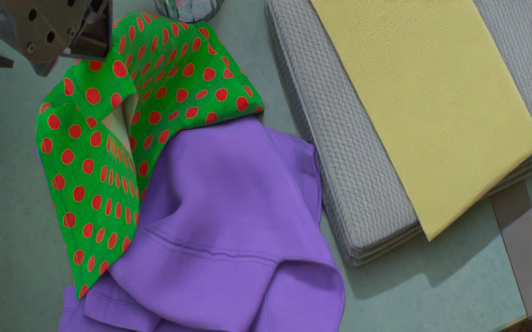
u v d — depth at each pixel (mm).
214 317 1152
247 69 1234
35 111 1241
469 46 1167
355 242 1155
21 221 1222
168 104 1206
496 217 1189
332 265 1171
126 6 1254
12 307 1208
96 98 1022
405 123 1159
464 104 1159
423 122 1158
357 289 1188
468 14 1173
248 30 1241
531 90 1161
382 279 1189
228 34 1241
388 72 1169
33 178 1229
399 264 1190
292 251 1177
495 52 1165
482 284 1181
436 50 1170
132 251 1165
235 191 1191
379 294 1186
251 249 1182
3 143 1237
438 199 1151
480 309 1177
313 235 1175
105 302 1178
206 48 1208
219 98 1185
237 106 1187
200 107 1183
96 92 1020
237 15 1244
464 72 1164
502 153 1152
